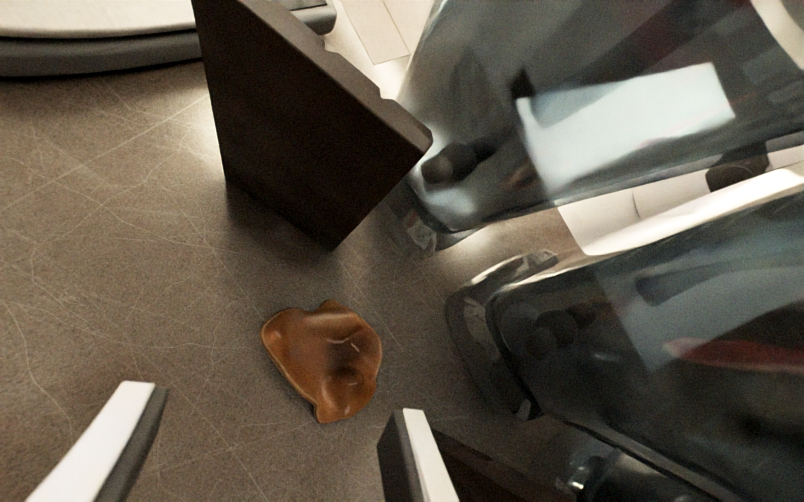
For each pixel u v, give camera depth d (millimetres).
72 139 254
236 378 255
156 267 253
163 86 278
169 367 244
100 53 246
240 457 247
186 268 258
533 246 353
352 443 269
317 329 263
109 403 54
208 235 267
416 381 292
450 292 317
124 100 268
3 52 232
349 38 335
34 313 231
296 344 259
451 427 294
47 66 243
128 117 267
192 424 242
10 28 224
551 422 322
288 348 258
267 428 254
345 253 295
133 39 250
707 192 494
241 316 263
